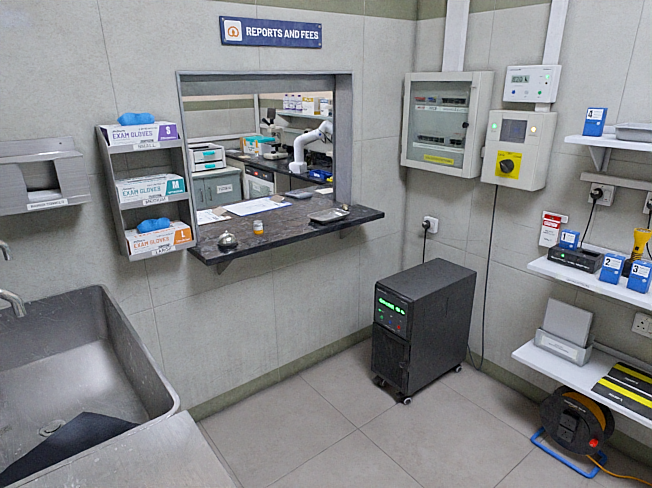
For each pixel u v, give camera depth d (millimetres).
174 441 913
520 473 1864
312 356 2551
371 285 2701
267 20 1784
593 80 1711
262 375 2347
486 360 2460
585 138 1587
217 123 4722
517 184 1939
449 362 2371
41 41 1359
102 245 1646
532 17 1837
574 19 1714
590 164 1791
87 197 1434
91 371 1492
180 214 1786
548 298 1872
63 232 1551
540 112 1851
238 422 2157
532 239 2070
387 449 1991
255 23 1756
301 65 1954
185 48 1628
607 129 1702
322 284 2432
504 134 2054
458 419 2160
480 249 2318
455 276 2227
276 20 1808
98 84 1488
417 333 2089
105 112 1525
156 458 872
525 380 2285
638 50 1575
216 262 1727
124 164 1612
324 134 3540
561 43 1771
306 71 1968
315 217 2175
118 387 1413
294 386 2403
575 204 1875
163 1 1538
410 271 2289
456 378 2453
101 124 1528
